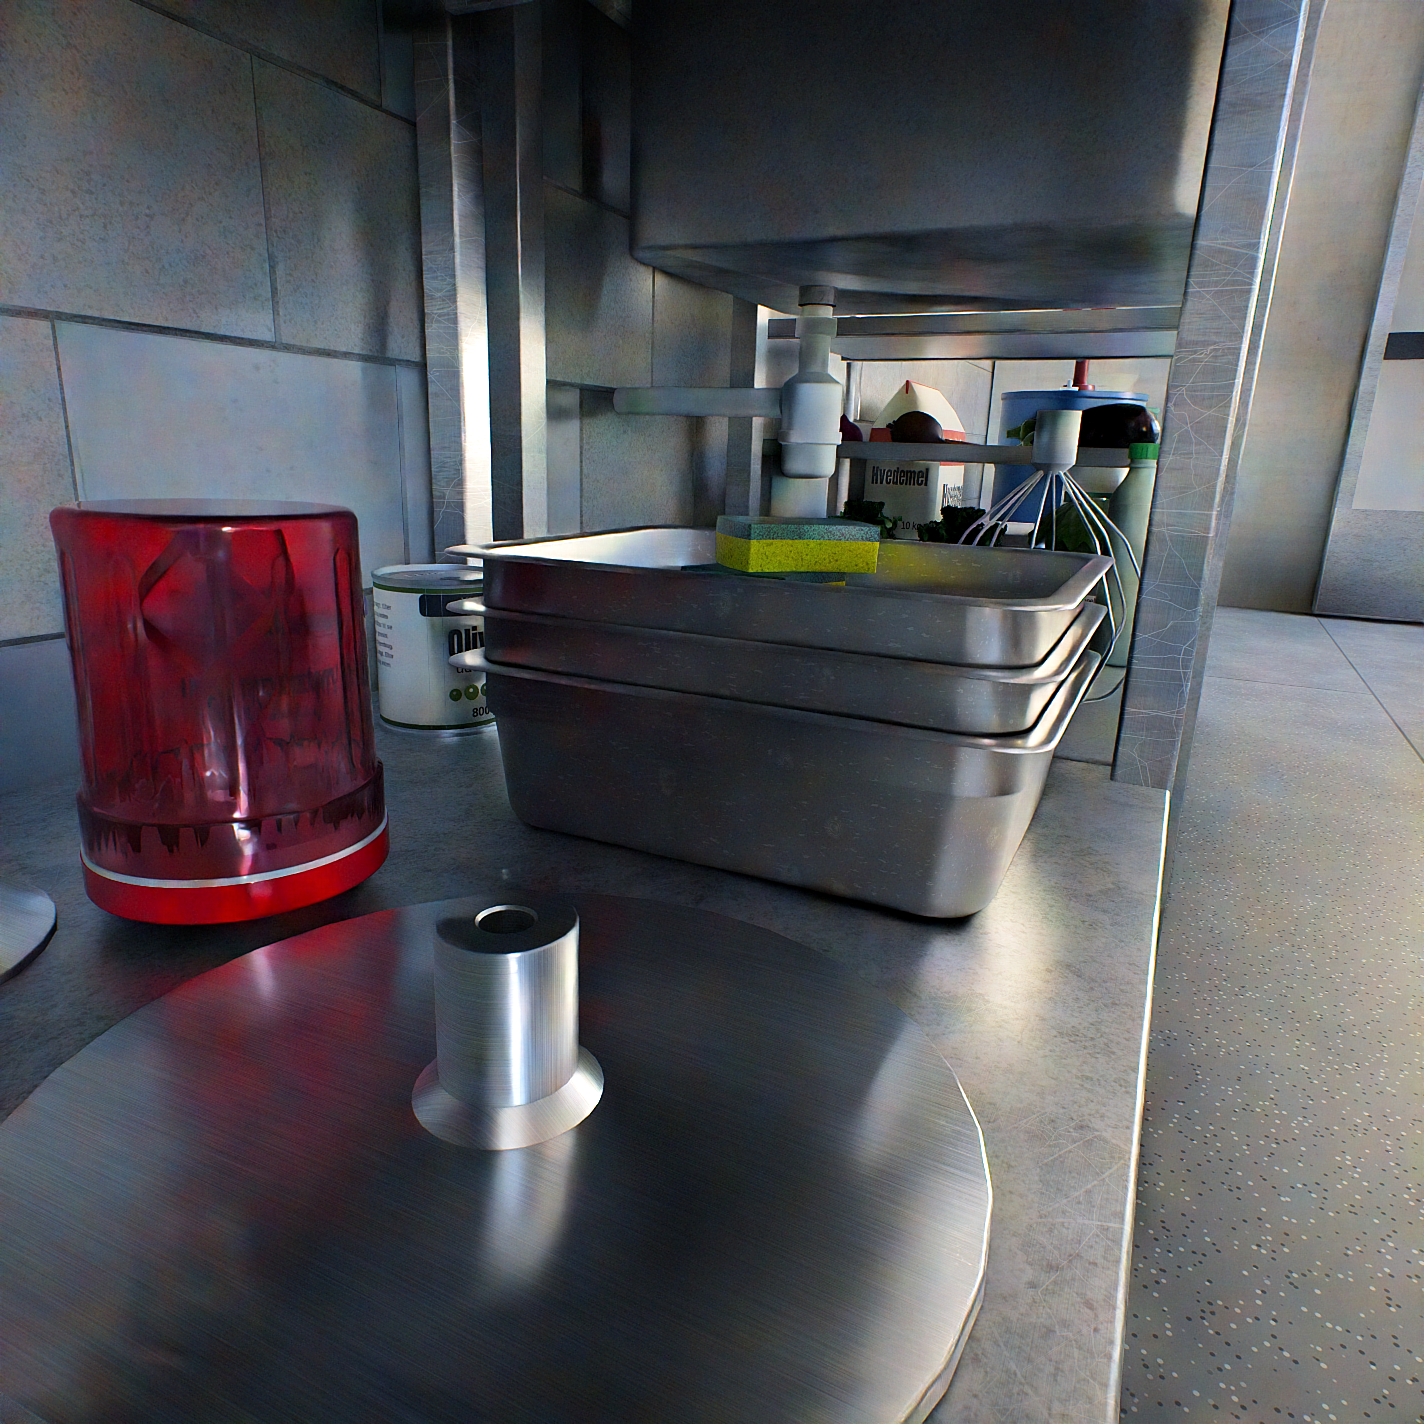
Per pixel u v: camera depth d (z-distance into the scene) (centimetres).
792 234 84.8
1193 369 61.8
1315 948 93.1
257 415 76.6
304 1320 23.4
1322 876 109.4
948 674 41.5
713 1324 23.6
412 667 72.5
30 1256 25.2
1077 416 87.6
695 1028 35.2
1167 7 70.3
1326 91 275.4
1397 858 115.3
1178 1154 64.8
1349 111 274.2
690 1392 22.0
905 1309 24.4
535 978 28.6
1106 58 72.4
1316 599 294.2
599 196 113.2
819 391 107.3
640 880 50.9
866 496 200.4
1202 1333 51.8
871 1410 21.9
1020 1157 31.9
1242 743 160.1
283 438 79.0
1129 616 115.8
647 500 132.8
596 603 49.9
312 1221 26.2
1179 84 71.0
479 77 82.7
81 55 62.1
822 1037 35.2
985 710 42.7
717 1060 33.4
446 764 67.9
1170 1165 63.8
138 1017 35.3
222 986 37.3
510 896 31.6
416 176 87.9
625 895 49.1
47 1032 36.7
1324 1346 51.4
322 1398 21.6
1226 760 150.7
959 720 43.1
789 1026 35.7
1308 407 292.2
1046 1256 28.0
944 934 46.3
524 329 91.6
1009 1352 25.0
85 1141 29.1
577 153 108.4
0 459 60.9
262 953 39.8
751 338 138.3
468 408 86.9
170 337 69.6
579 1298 24.1
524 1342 23.0
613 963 39.5
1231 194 59.1
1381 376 276.1
